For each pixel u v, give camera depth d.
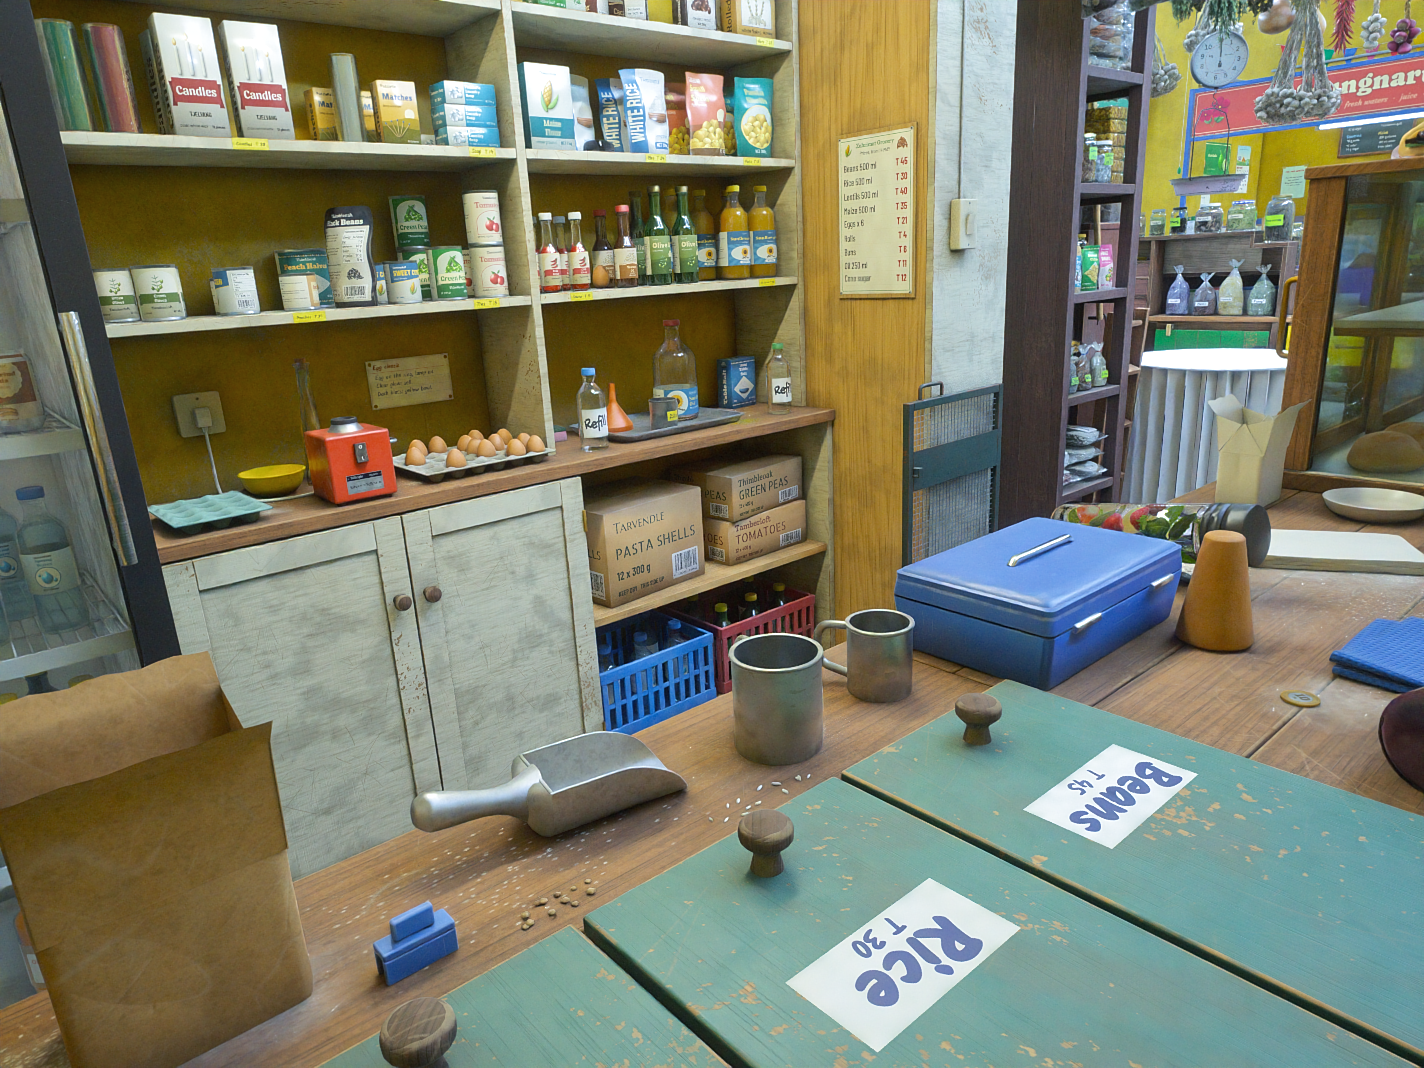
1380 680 0.772
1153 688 0.794
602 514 2.210
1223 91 7.498
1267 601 0.968
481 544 1.951
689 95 2.294
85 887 0.415
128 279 1.699
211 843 0.447
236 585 1.650
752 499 2.547
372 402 2.124
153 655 1.380
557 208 2.339
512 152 1.953
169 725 0.503
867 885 0.544
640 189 2.488
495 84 1.960
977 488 2.505
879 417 2.479
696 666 2.599
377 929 0.551
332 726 1.814
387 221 2.074
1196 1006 0.446
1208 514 0.972
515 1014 0.463
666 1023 0.453
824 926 0.512
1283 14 5.343
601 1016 0.459
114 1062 0.440
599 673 2.302
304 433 1.803
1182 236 4.656
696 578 2.462
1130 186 3.512
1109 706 0.768
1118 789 0.624
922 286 2.284
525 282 2.048
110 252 1.753
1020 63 3.302
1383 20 5.066
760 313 2.697
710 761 0.717
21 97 1.164
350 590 1.786
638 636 2.435
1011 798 0.622
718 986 0.474
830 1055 0.429
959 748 0.687
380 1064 0.438
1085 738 0.692
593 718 2.226
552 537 2.062
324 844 1.848
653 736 0.759
